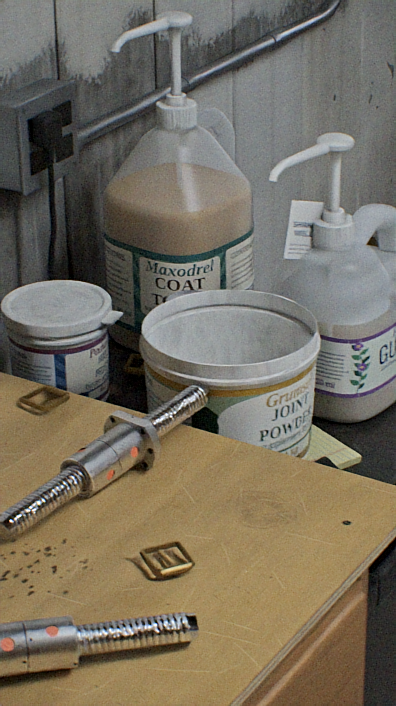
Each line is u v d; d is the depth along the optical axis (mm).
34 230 1958
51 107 1854
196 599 1326
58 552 1390
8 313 1758
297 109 2475
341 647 1391
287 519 1431
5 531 1391
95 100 2007
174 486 1484
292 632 1283
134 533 1415
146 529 1421
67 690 1223
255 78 2341
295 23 2363
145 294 1875
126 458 1479
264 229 2471
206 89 2229
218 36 2224
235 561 1374
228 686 1224
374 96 2701
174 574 1350
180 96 1832
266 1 2318
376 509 1444
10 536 1392
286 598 1325
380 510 1442
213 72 2176
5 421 1599
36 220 1957
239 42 2278
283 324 1718
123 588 1341
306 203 1712
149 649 1267
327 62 2524
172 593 1334
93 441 1480
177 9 2120
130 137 2094
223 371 1572
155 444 1490
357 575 1368
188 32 2156
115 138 2064
